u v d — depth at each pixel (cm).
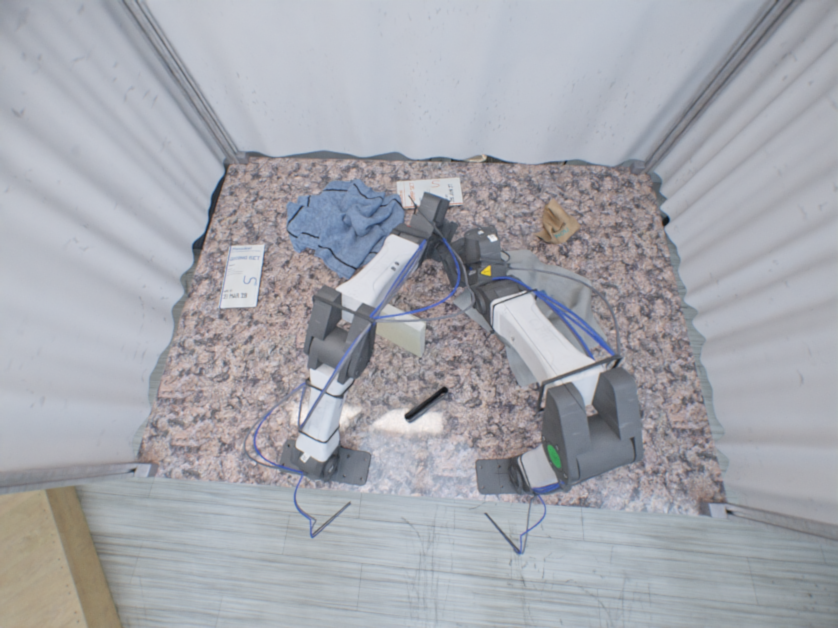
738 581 124.7
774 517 57.3
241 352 83.1
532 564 128.2
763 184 67.2
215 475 73.5
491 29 69.8
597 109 86.3
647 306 84.6
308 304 87.2
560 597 124.4
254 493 139.3
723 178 75.1
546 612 123.0
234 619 124.7
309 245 92.2
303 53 77.7
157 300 82.9
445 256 65.4
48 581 120.1
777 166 64.3
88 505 139.3
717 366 75.6
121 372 73.8
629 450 36.3
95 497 140.3
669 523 131.7
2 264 51.3
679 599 123.3
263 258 92.4
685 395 76.8
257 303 87.7
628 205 95.4
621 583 125.4
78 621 115.8
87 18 62.1
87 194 64.0
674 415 75.3
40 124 56.5
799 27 62.0
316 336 48.0
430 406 71.6
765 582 124.4
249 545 132.8
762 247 66.7
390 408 77.5
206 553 132.2
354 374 48.3
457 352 81.7
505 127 93.3
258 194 100.2
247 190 100.9
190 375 81.4
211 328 85.6
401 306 86.3
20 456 54.5
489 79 80.4
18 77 52.8
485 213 95.7
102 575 129.8
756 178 68.1
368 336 46.7
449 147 99.8
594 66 76.0
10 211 52.5
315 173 102.5
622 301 85.2
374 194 97.8
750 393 67.7
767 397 64.1
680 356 79.9
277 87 84.7
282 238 94.5
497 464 71.8
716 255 76.4
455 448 74.1
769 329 64.6
